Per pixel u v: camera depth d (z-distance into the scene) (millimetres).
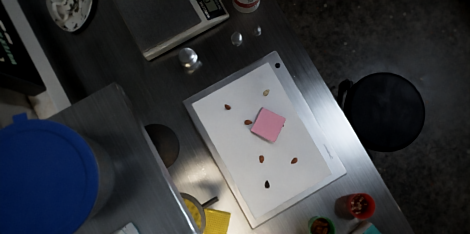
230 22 1072
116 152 486
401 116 1414
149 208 479
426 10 2062
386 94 1422
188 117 1035
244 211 990
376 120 1409
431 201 1938
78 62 1042
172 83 1045
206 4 1031
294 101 1029
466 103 2007
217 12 1037
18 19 883
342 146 1040
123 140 488
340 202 1022
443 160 1966
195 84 1047
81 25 1034
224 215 993
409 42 2037
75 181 393
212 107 1018
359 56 2017
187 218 480
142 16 995
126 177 483
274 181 1001
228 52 1061
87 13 1038
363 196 1021
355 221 1017
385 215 1022
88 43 1050
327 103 1053
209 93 1024
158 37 989
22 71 670
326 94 1056
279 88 1031
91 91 1034
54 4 937
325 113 1050
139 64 1048
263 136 999
